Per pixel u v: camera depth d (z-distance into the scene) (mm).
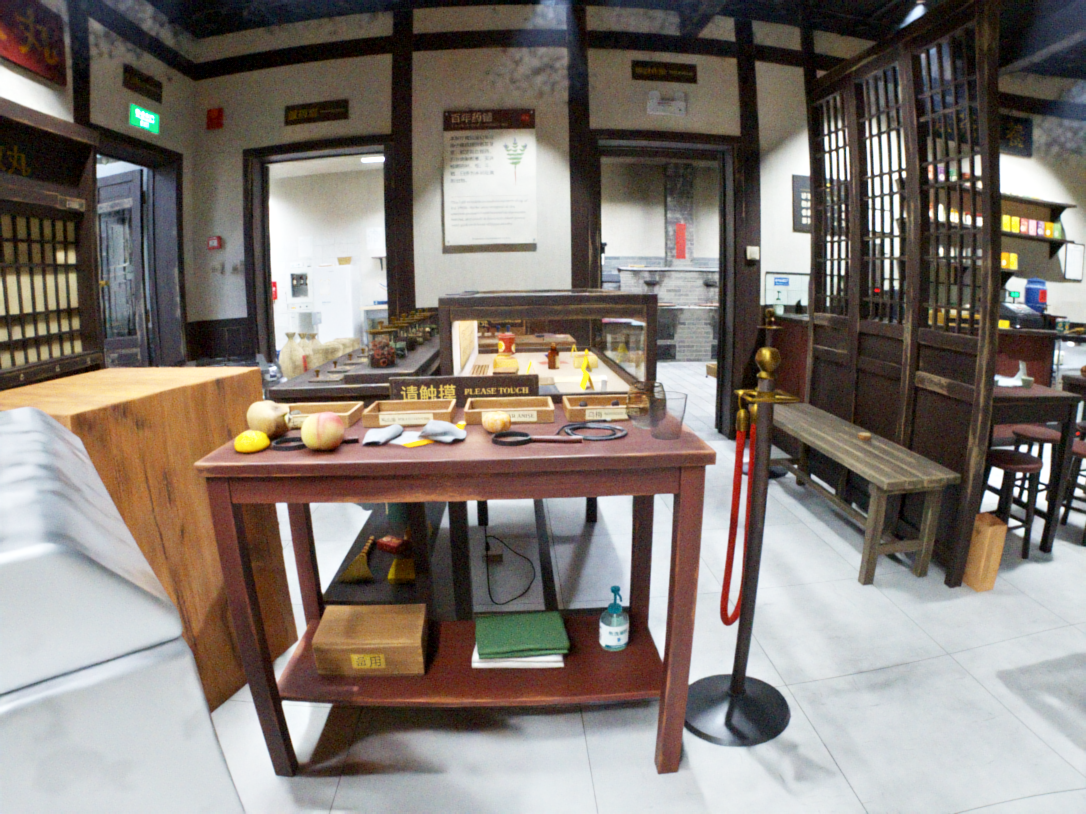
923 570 2184
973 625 1799
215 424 1551
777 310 4088
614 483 1171
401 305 4085
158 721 357
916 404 2364
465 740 1477
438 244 4012
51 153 2263
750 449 1446
